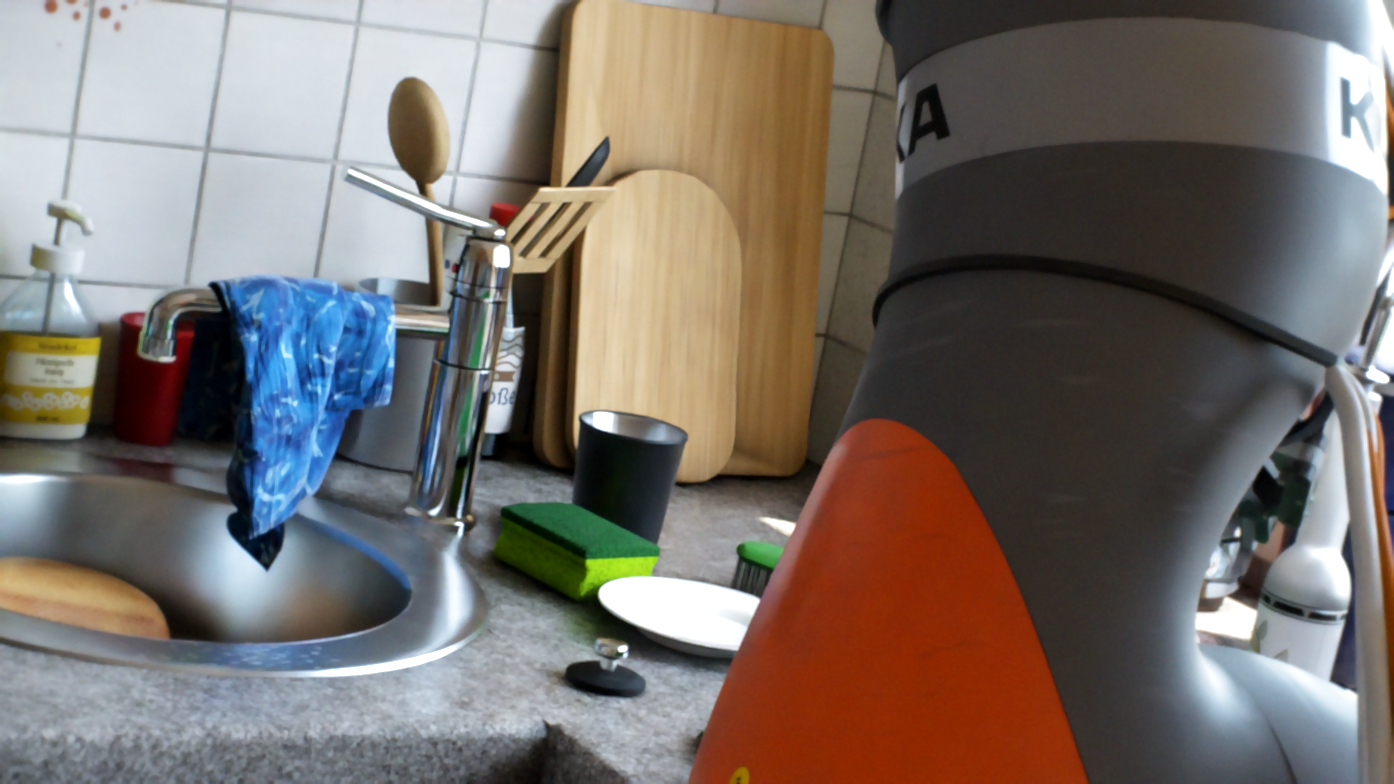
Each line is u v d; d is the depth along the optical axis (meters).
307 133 2.136
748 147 2.303
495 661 1.734
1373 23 0.786
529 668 1.734
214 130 2.096
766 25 2.305
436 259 2.129
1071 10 0.750
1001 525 0.708
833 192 2.408
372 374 1.951
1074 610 0.700
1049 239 0.739
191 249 2.113
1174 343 0.725
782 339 2.333
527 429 2.312
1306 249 0.745
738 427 2.315
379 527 1.965
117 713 1.520
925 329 0.755
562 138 2.210
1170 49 0.743
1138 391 0.720
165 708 1.542
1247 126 0.742
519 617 1.833
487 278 1.966
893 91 2.377
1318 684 0.755
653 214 2.238
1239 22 0.746
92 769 1.492
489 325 1.976
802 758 0.700
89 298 2.079
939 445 0.726
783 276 2.330
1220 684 0.727
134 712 1.527
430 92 2.055
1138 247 0.732
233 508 1.972
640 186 2.231
